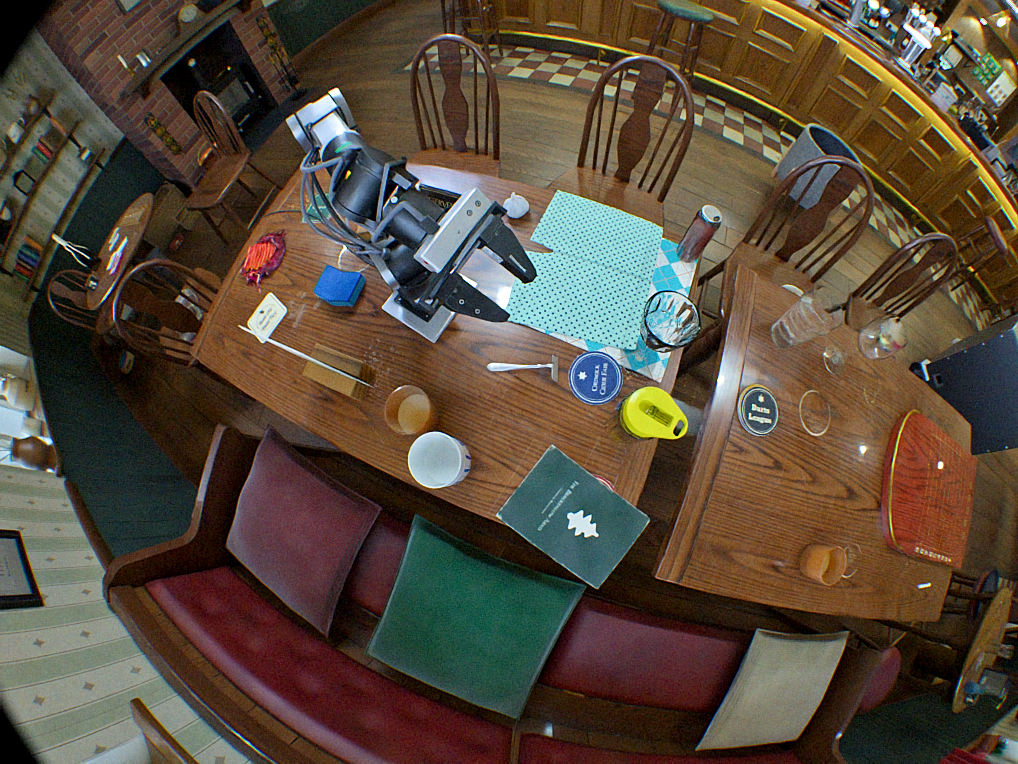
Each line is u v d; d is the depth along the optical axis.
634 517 0.552
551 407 0.594
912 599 0.484
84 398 0.797
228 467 0.698
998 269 1.243
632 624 0.758
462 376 0.604
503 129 1.690
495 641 0.636
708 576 0.530
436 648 0.628
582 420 0.589
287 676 0.467
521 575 0.707
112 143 0.787
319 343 0.617
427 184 0.702
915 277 0.778
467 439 0.581
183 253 1.555
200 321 0.941
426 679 0.622
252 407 1.328
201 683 0.301
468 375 0.604
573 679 0.721
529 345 0.617
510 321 0.625
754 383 0.606
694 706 0.691
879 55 0.784
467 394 0.597
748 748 0.636
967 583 0.860
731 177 1.644
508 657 0.632
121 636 0.253
